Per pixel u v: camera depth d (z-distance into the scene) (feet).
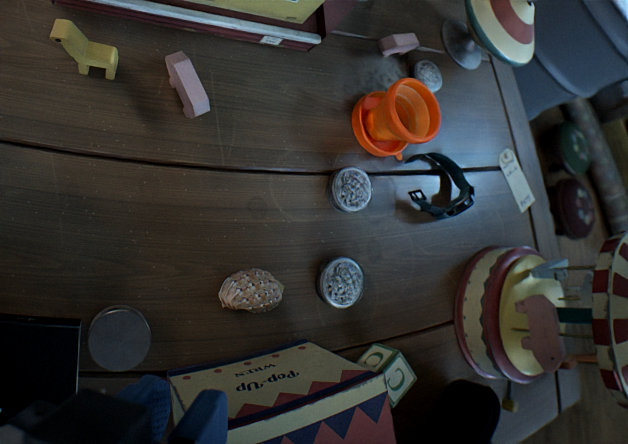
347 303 1.054
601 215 5.230
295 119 1.418
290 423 0.558
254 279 0.991
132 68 1.283
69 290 0.857
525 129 1.898
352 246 1.223
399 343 1.070
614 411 3.207
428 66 1.757
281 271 1.097
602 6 2.951
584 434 2.927
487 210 1.512
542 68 3.597
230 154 1.253
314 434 0.555
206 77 1.373
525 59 1.673
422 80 1.697
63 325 0.746
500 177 1.645
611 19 2.907
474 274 1.257
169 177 1.138
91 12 1.329
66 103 1.132
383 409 0.618
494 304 1.096
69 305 0.835
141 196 1.075
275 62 1.520
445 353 1.090
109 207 1.022
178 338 0.887
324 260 1.161
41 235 0.906
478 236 1.421
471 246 1.383
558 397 1.090
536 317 0.957
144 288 0.934
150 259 0.985
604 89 6.866
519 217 1.556
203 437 0.361
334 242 1.210
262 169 1.271
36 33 1.207
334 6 1.582
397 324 1.109
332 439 0.556
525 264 1.201
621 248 0.853
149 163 1.145
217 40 1.473
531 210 1.606
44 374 0.662
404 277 1.217
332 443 0.551
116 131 1.150
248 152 1.281
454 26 2.048
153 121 1.215
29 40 1.185
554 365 0.837
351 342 1.030
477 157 1.656
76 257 0.912
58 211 0.959
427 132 1.364
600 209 5.299
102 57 1.109
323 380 0.695
